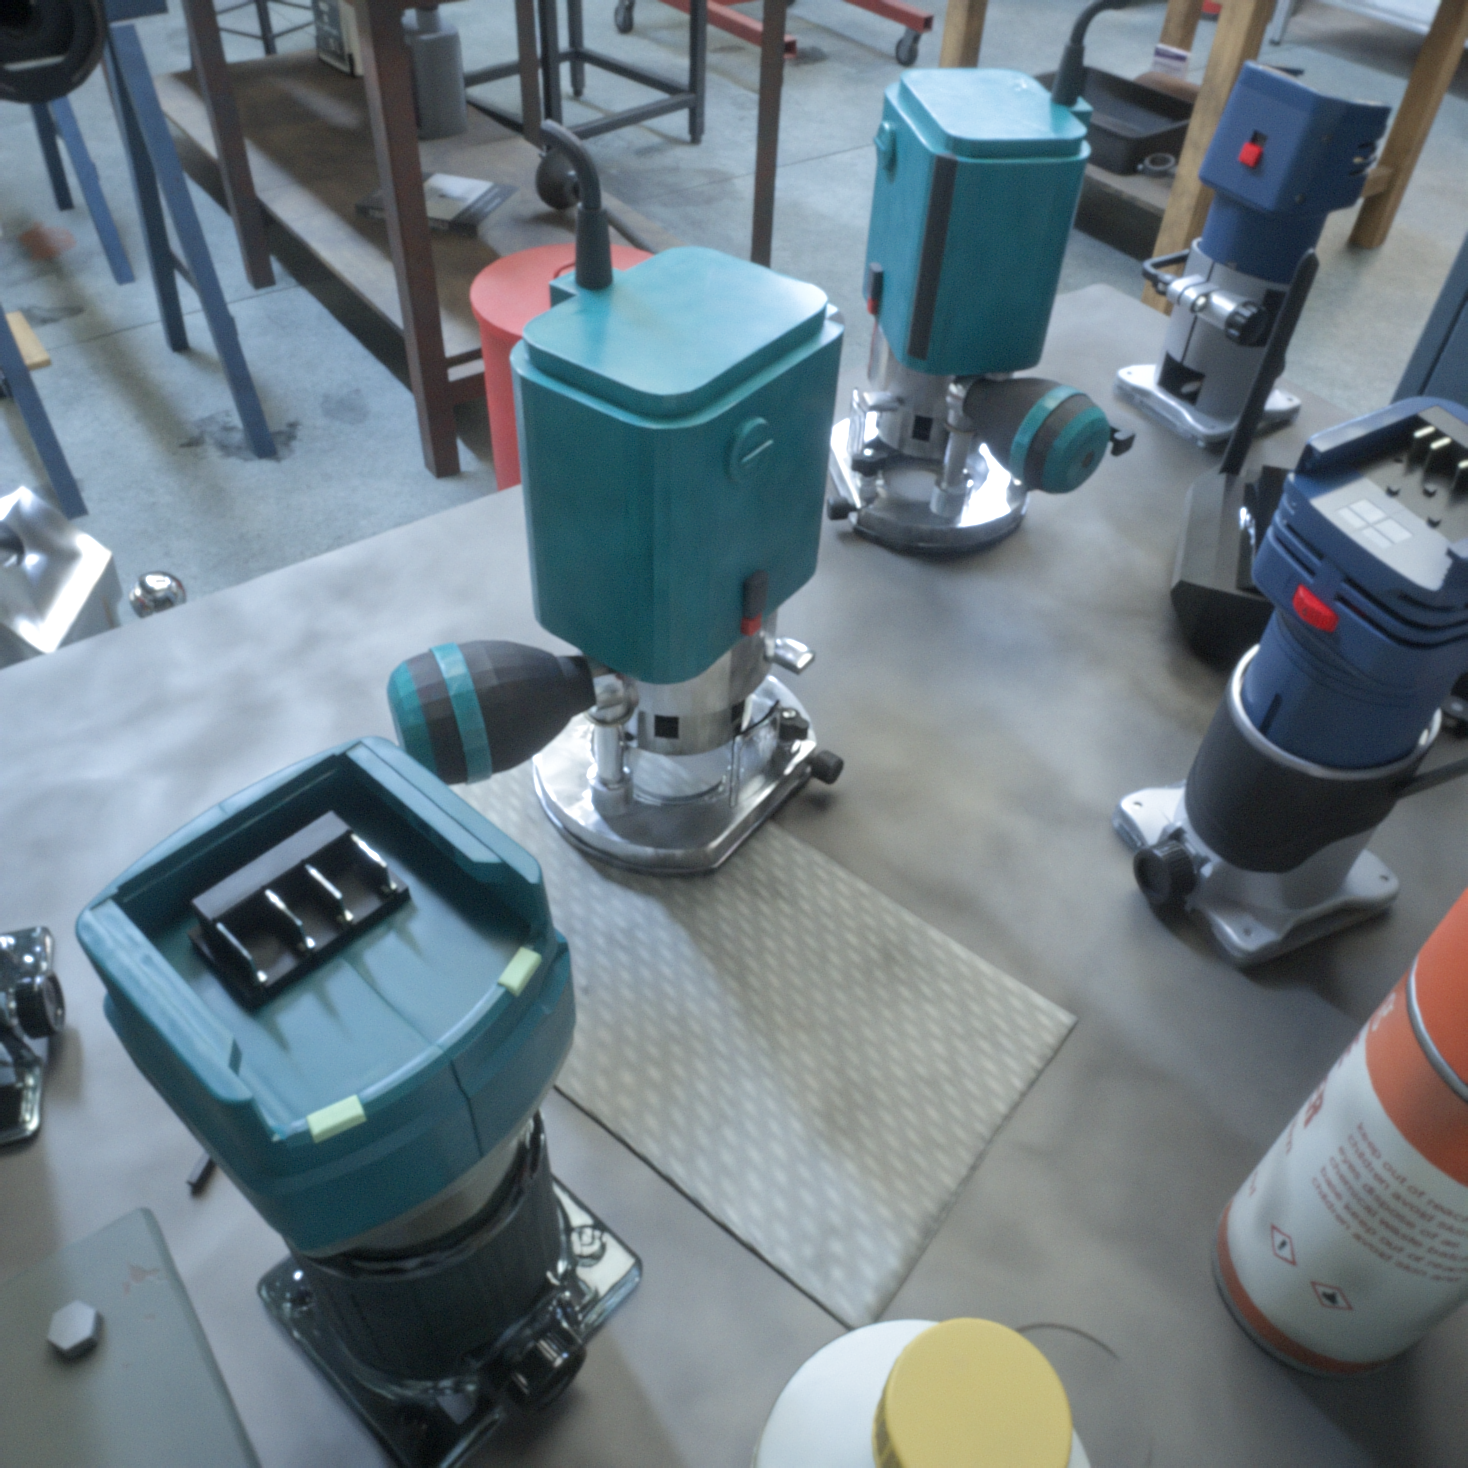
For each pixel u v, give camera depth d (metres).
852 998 0.471
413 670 0.420
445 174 2.717
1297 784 0.449
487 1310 0.331
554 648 0.607
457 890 0.278
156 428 2.310
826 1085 0.445
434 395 2.120
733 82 3.829
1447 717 0.471
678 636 0.423
